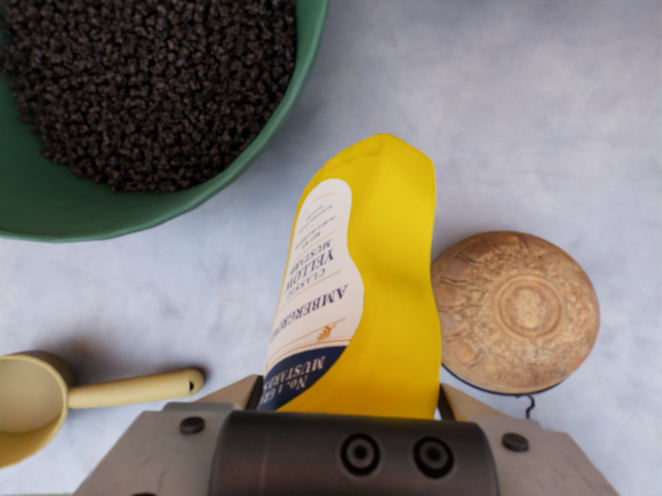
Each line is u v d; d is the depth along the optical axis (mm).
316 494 99
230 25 386
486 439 106
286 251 409
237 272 415
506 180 387
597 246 377
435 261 384
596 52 380
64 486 431
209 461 113
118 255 429
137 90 399
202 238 419
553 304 295
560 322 292
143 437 123
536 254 307
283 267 409
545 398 381
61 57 395
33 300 438
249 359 412
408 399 161
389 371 160
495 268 304
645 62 375
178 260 422
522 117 386
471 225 390
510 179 386
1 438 408
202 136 409
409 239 211
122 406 426
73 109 394
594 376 377
